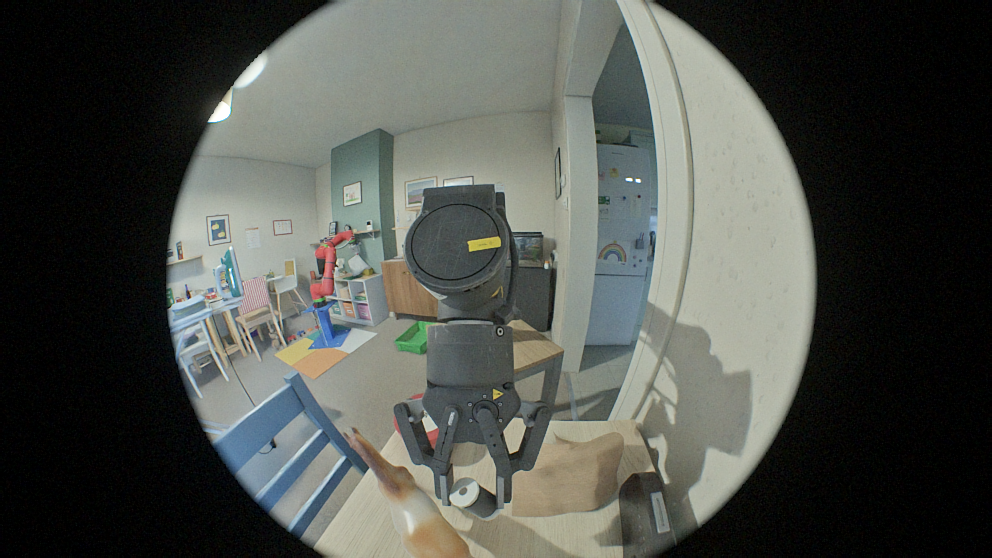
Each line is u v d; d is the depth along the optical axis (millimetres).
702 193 183
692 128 167
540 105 1677
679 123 178
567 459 199
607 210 1389
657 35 125
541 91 1429
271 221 1963
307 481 477
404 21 575
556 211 1938
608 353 1610
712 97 108
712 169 154
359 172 2094
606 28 375
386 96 1330
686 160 190
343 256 2477
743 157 101
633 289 1496
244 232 1566
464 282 95
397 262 2132
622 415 354
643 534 80
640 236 1340
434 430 269
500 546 124
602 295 1570
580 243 1181
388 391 1237
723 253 158
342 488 517
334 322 2277
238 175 1299
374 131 1912
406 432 133
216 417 480
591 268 1205
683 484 127
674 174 223
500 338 144
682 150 191
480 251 101
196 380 609
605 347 1709
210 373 791
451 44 846
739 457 71
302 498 382
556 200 1903
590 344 1703
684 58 114
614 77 941
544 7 522
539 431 131
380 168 2064
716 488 75
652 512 94
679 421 192
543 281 1924
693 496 99
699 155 171
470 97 1547
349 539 98
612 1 233
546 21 632
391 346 1830
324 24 379
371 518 139
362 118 1593
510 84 1349
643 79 861
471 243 102
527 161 1983
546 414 134
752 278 115
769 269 92
